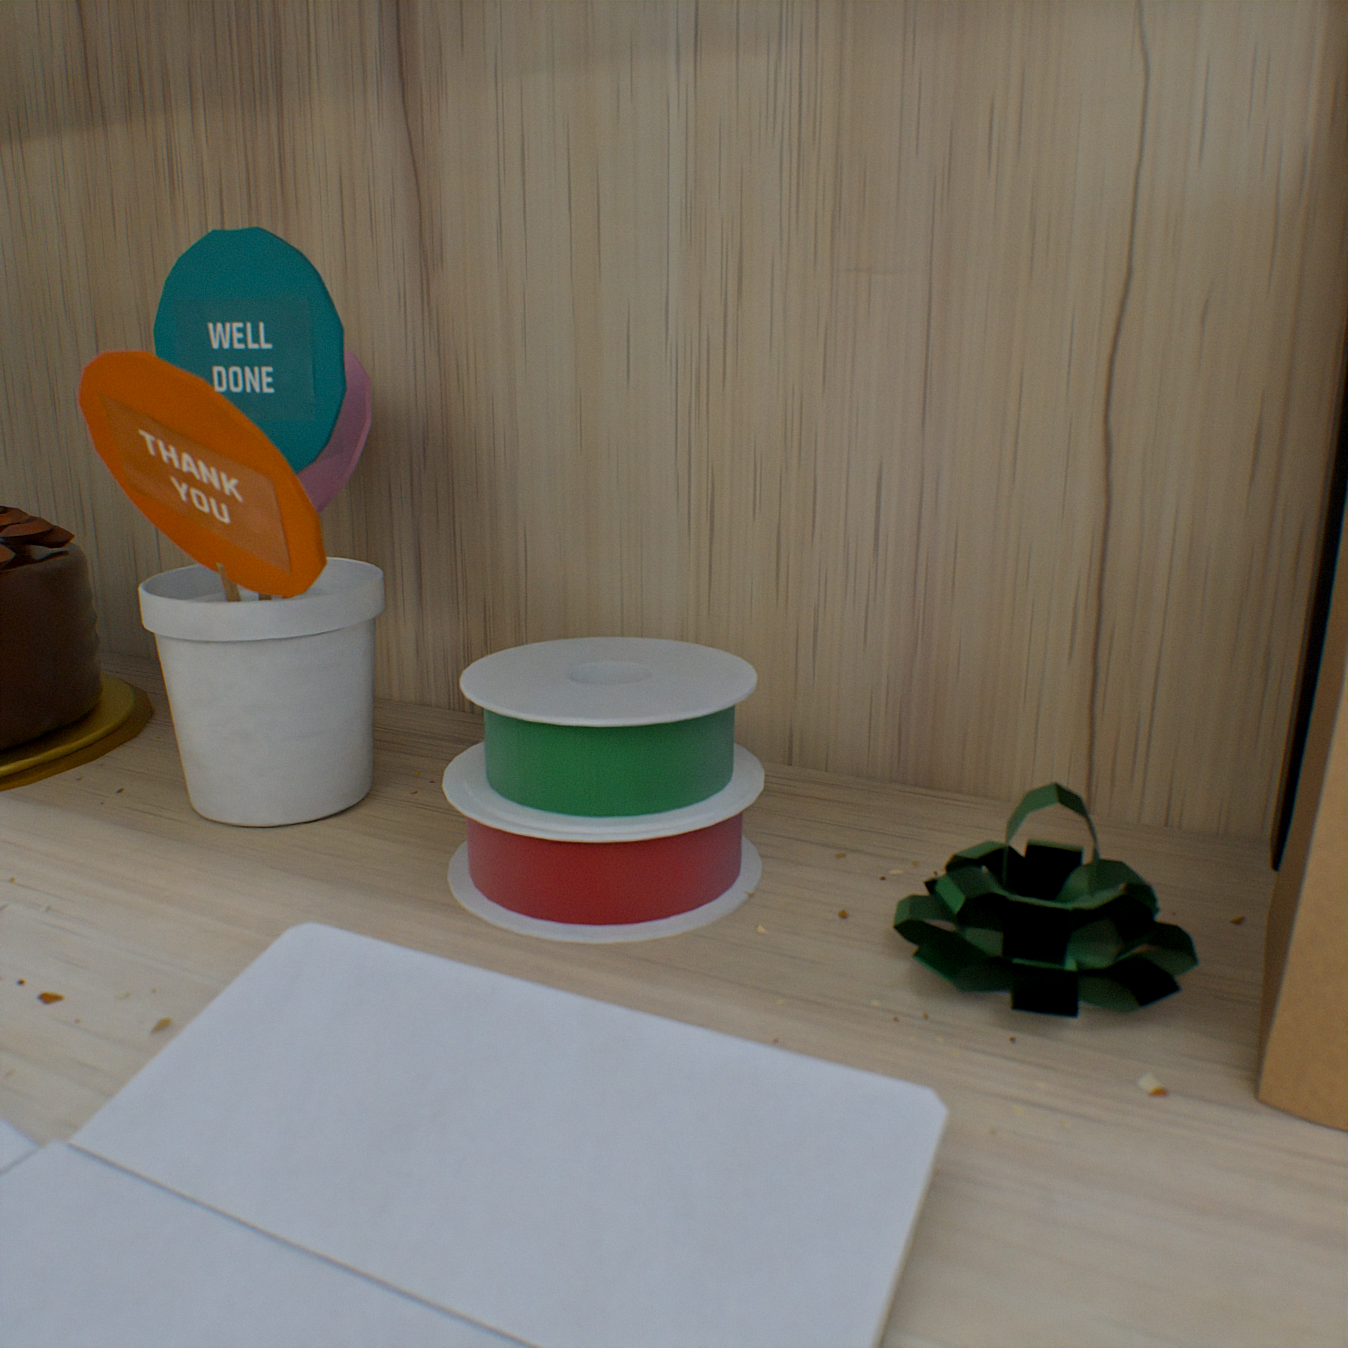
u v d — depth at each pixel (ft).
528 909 1.021
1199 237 1.087
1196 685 1.187
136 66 1.581
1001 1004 0.899
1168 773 1.220
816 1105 0.695
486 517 1.511
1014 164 1.141
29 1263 0.623
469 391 1.476
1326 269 1.048
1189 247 1.093
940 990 0.919
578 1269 0.615
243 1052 0.778
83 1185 0.685
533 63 1.331
